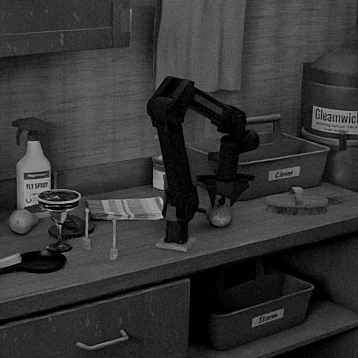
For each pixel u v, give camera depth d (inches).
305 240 104.41
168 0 109.72
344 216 108.65
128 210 106.88
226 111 97.37
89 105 111.51
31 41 90.36
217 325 106.16
